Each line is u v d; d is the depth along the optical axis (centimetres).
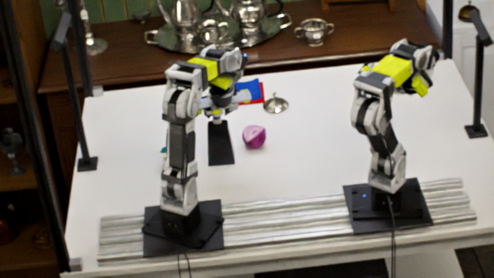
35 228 390.3
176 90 231.4
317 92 303.1
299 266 243.8
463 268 363.0
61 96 327.5
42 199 226.1
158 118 297.9
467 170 261.5
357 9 353.3
